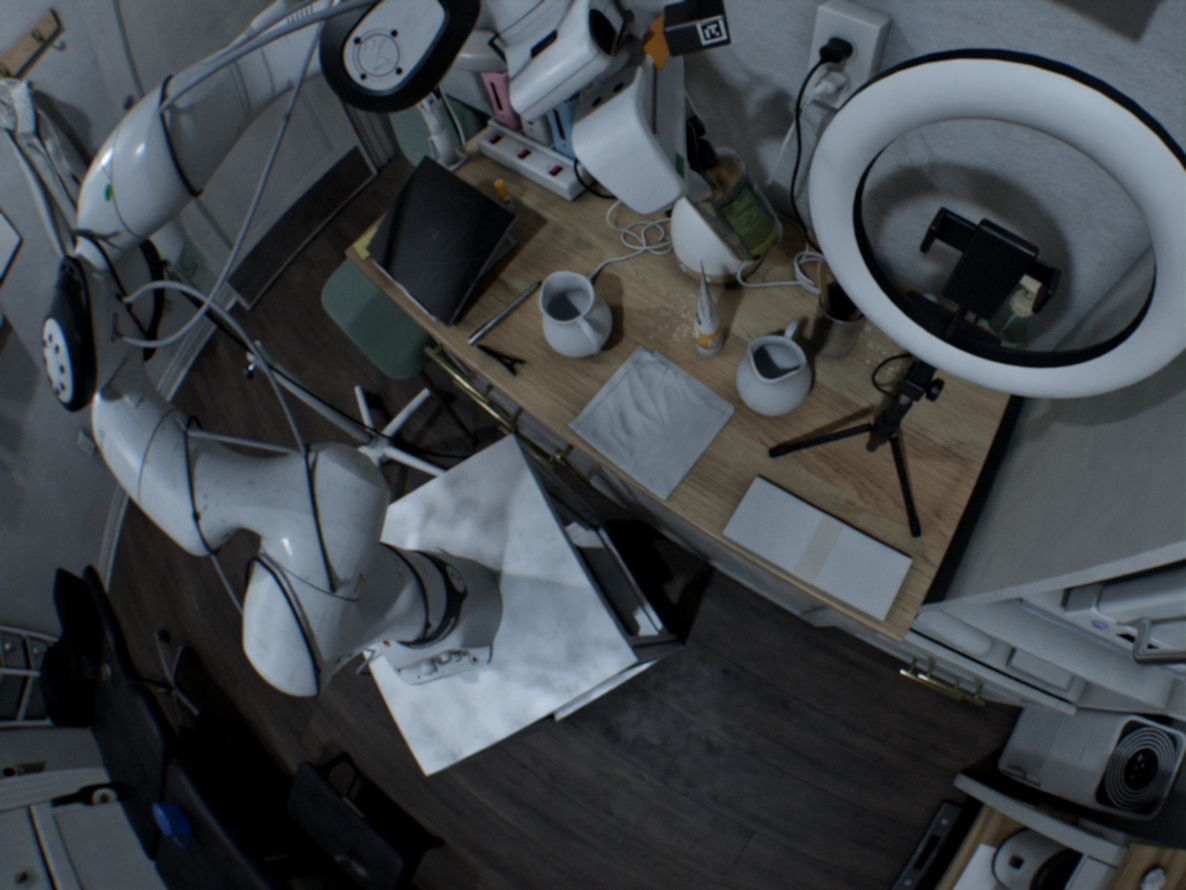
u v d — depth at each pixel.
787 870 0.953
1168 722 0.975
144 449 0.193
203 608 0.861
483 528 0.682
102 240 0.126
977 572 0.551
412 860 0.678
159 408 0.224
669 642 1.069
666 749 1.082
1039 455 0.572
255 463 0.304
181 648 0.674
